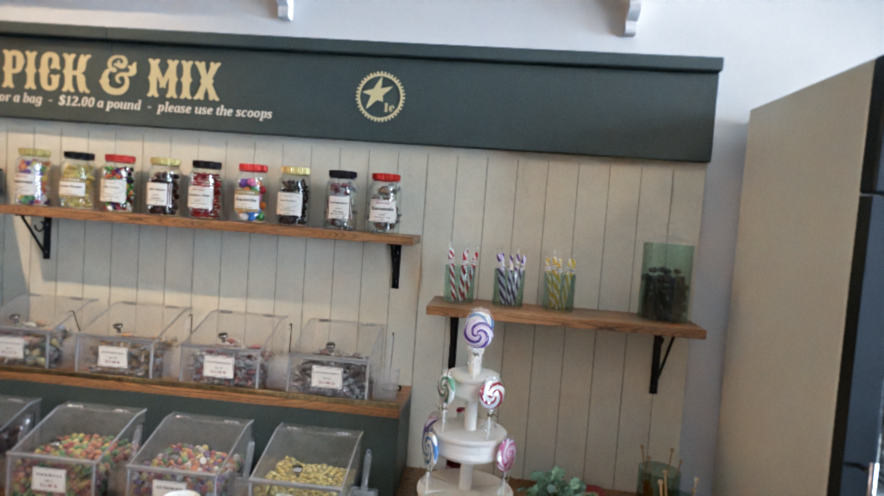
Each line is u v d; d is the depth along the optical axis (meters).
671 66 1.561
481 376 1.365
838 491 1.072
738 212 1.651
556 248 1.671
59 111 1.745
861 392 1.056
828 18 1.606
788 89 1.624
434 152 1.689
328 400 1.537
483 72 1.630
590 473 1.695
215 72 1.697
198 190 1.643
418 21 1.704
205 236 1.762
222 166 1.747
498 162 1.674
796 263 1.277
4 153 1.805
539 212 1.671
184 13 1.765
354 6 1.718
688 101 1.585
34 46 1.742
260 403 1.555
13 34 1.730
